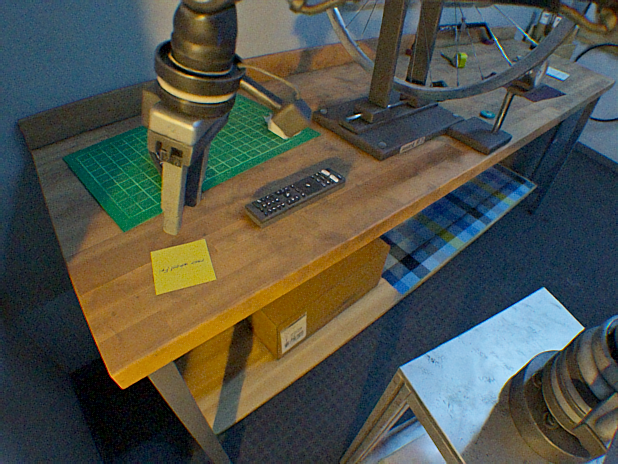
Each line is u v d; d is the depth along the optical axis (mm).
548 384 431
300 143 717
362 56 785
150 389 1212
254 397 1032
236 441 1112
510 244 1870
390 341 1416
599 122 2549
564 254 1841
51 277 892
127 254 484
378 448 986
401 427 1043
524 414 449
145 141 696
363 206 588
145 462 1035
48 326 972
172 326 409
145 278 456
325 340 1184
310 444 1121
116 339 390
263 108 826
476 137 756
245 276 470
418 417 523
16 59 566
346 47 803
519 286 1658
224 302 438
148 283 451
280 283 475
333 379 1290
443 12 1286
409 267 1438
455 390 509
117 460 1028
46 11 553
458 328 1474
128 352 380
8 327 810
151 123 254
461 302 1573
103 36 650
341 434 1149
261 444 1111
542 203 2174
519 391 473
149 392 1204
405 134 736
